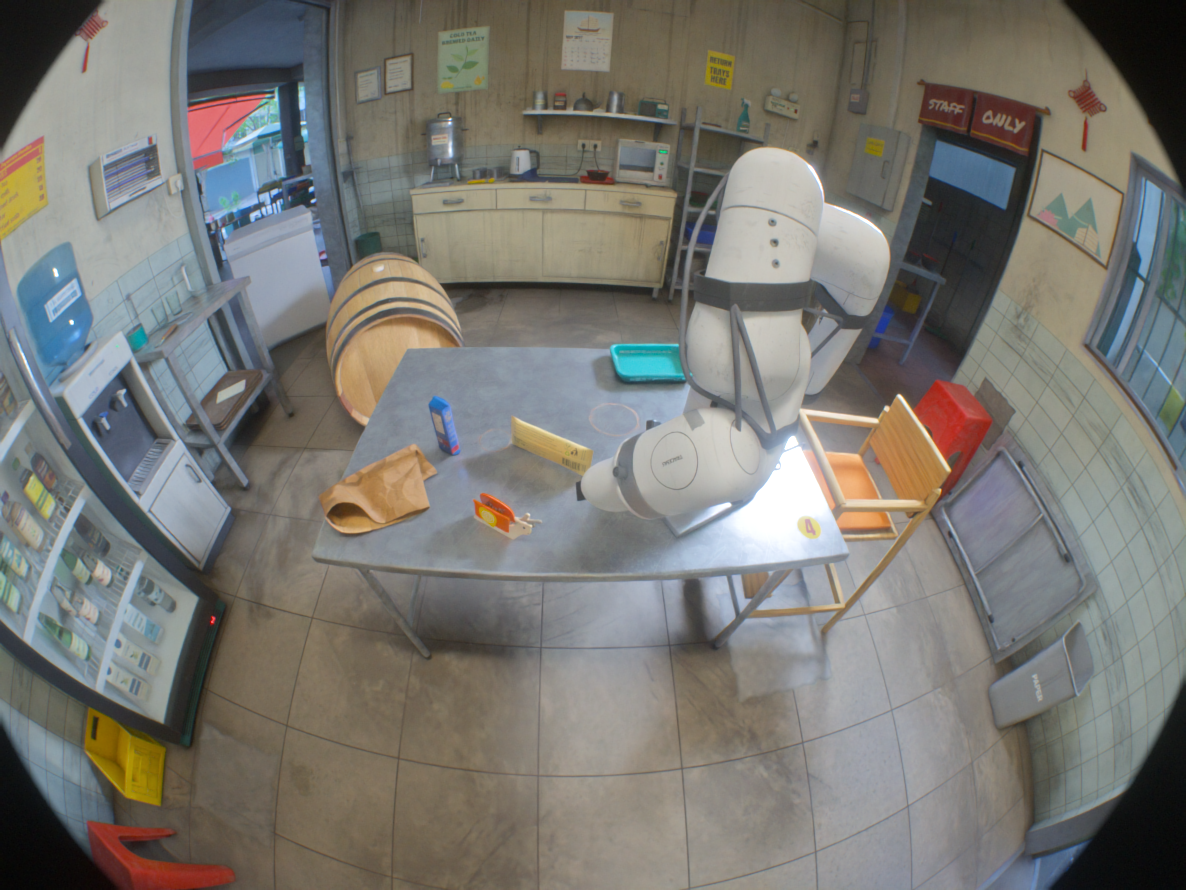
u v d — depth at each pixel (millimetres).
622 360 939
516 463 690
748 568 561
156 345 858
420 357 916
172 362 909
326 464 1565
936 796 574
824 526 615
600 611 1208
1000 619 944
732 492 274
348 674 958
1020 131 590
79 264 465
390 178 2486
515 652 1091
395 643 1062
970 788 530
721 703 984
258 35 1881
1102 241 390
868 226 271
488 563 546
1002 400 1165
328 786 679
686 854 639
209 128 3353
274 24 1814
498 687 1005
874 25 1164
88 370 500
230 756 626
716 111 2194
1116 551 424
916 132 1330
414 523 584
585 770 840
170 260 980
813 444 841
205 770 542
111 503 516
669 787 800
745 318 244
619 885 574
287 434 1680
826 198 2463
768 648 1108
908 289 3585
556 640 1129
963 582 1212
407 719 893
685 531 589
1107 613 389
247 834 442
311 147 1919
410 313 1351
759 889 514
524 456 703
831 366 394
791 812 695
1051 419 863
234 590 1064
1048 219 668
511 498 634
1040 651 663
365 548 541
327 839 546
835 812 660
